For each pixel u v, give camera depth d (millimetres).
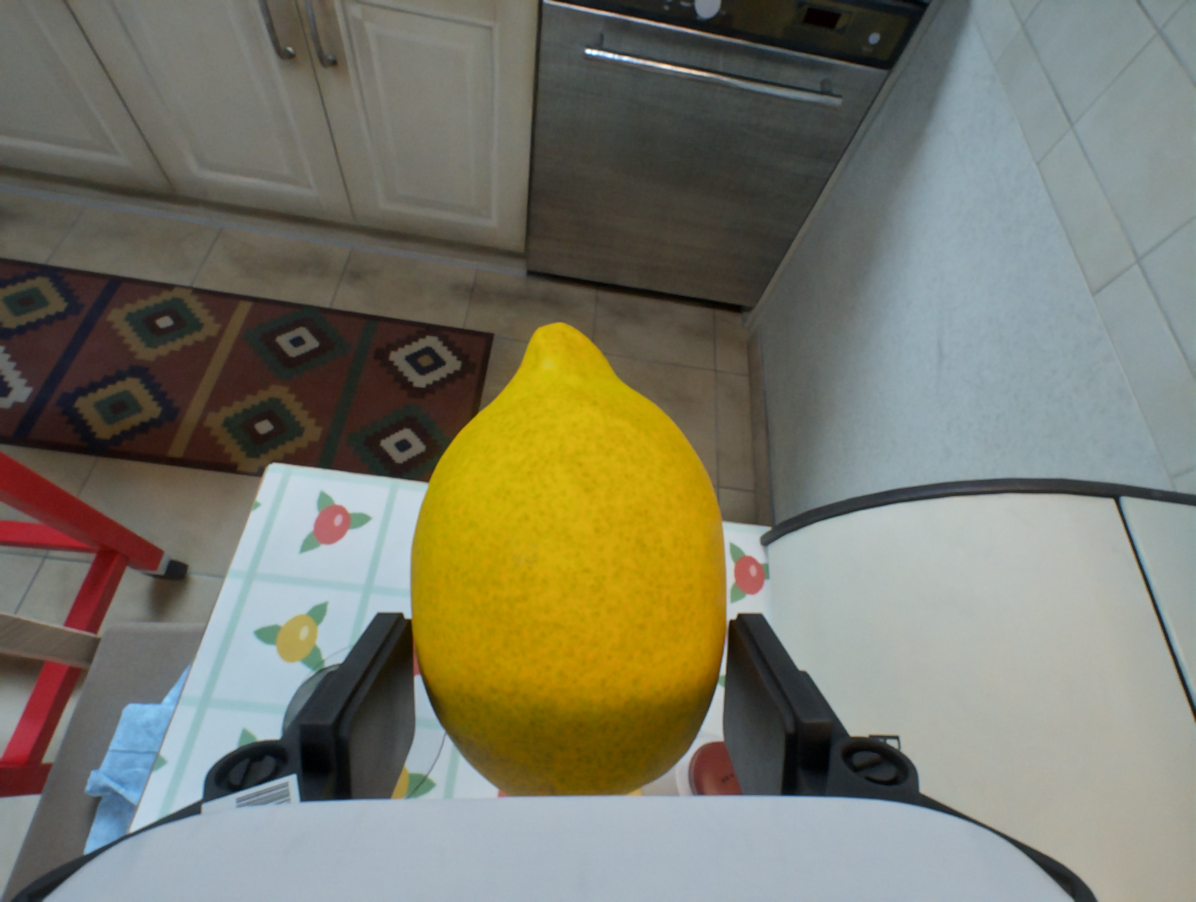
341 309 1490
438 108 1153
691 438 1461
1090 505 395
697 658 111
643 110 1109
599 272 1485
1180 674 418
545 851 57
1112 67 615
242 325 1422
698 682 113
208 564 1166
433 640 112
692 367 1565
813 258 1291
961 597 385
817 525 473
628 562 105
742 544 539
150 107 1200
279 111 1191
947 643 378
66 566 1129
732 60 1019
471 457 117
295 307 1471
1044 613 365
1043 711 342
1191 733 330
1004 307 717
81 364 1318
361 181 1316
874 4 926
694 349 1592
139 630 693
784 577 494
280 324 1439
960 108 855
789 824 61
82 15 1053
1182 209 524
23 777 816
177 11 1036
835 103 1008
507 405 125
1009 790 332
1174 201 532
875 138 1091
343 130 1210
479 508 109
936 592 394
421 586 115
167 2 1024
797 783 97
